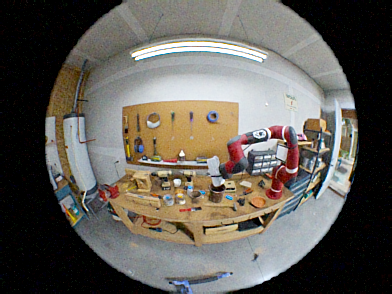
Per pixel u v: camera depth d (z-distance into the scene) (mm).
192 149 1102
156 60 932
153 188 944
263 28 503
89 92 888
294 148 441
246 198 803
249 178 1179
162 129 1056
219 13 443
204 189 1010
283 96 1054
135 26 439
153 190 909
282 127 518
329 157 1015
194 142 1090
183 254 606
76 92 496
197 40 473
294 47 531
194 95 1035
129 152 1083
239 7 275
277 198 670
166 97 1025
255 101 1062
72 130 509
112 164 1130
